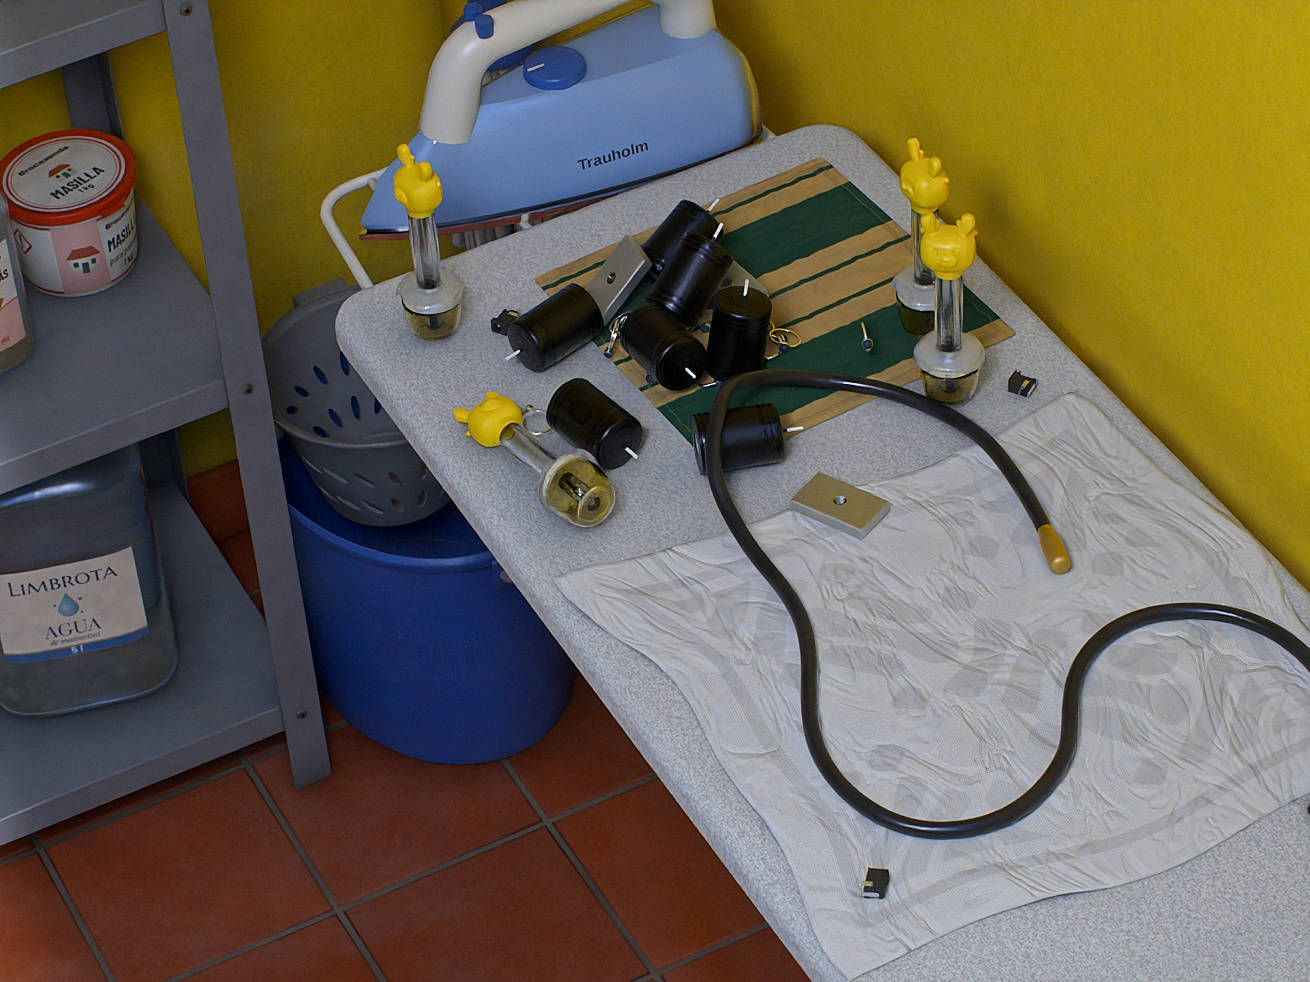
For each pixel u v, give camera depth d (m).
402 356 2.284
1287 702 2.014
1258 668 2.035
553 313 2.250
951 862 1.941
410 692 3.191
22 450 2.887
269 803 3.232
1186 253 2.167
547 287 2.324
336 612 3.175
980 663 2.052
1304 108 1.985
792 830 1.966
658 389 2.244
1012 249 2.381
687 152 2.422
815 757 1.996
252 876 3.166
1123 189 2.211
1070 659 2.050
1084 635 2.064
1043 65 2.249
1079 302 2.319
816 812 1.975
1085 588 2.092
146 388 2.935
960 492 2.158
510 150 2.383
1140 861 1.934
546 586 2.123
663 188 2.395
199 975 3.085
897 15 2.413
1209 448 2.228
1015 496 2.153
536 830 3.187
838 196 2.377
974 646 2.063
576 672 3.329
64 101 3.129
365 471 3.179
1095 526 2.130
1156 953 1.887
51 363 2.966
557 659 3.228
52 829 3.221
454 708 3.195
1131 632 2.063
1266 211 2.063
